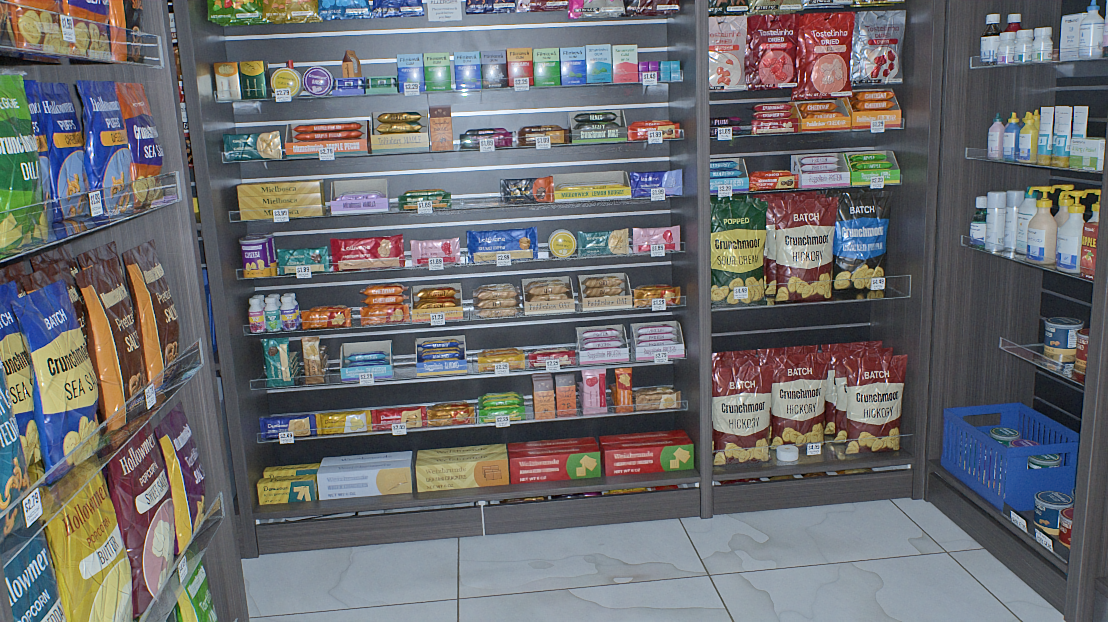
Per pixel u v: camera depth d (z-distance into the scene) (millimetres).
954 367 2531
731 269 2505
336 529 2473
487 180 2623
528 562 2379
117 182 1368
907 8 2467
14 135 1061
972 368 2538
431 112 2405
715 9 2408
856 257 2615
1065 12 2326
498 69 2403
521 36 2547
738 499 2575
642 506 2550
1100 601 1945
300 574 2370
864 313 2829
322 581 2329
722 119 2509
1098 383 1849
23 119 1095
